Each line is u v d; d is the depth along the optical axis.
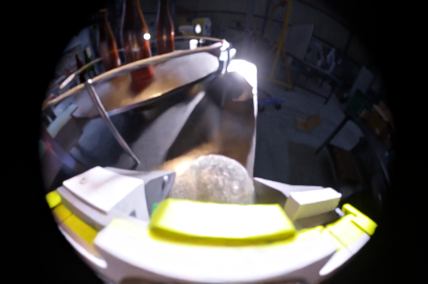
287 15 1.257
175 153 0.265
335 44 3.453
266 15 3.838
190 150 0.273
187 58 0.349
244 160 0.267
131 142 0.272
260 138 1.477
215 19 4.710
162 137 0.290
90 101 0.179
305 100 2.418
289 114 1.904
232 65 0.713
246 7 3.822
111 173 0.052
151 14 3.246
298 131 1.642
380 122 0.499
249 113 0.377
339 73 2.695
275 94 2.331
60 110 0.305
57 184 0.144
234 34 5.016
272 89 2.481
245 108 0.393
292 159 1.307
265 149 1.374
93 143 0.255
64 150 0.131
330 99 2.974
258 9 3.742
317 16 2.782
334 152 1.094
